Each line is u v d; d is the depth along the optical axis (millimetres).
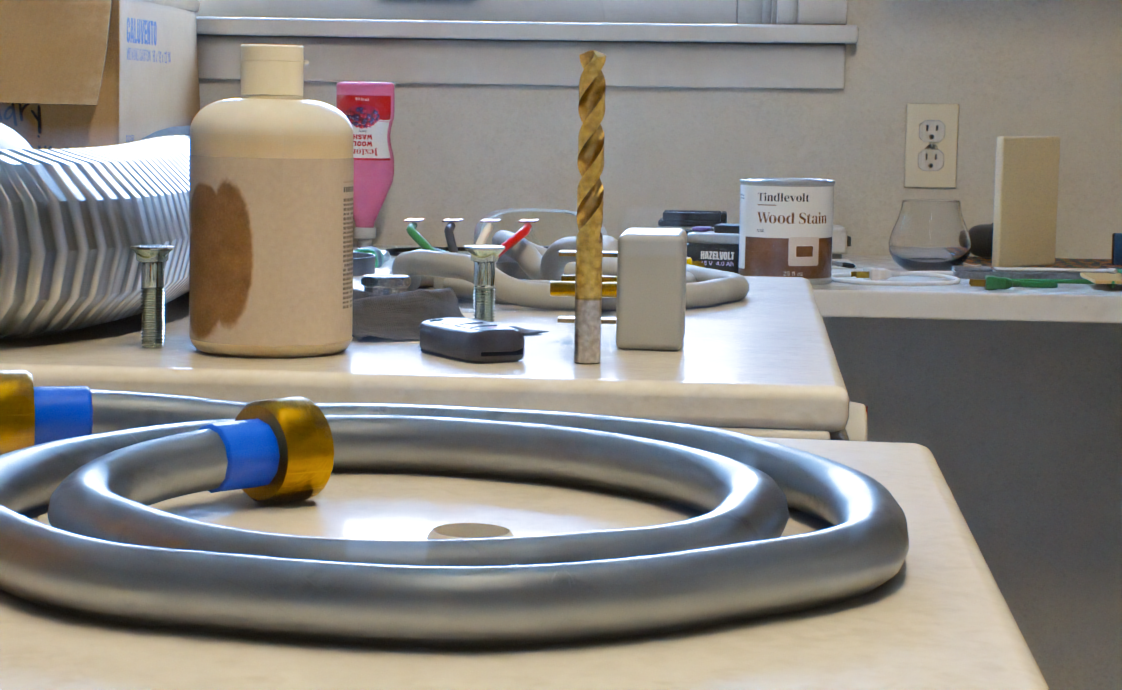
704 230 2810
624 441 750
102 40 2763
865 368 3205
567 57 3185
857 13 3158
